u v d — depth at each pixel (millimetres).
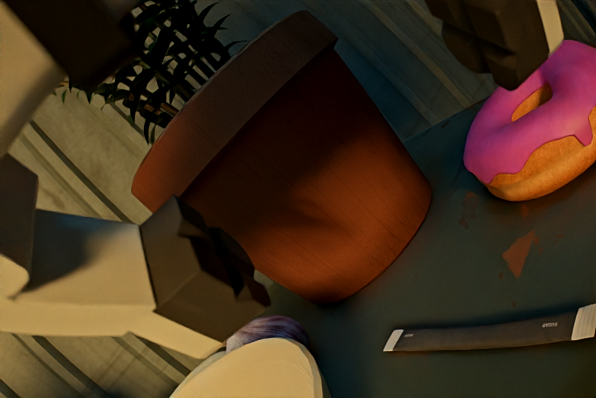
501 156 169
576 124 142
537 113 156
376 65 652
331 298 278
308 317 304
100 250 58
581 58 153
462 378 137
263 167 233
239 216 248
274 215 244
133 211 487
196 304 56
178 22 293
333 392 199
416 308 202
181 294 54
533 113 159
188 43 282
